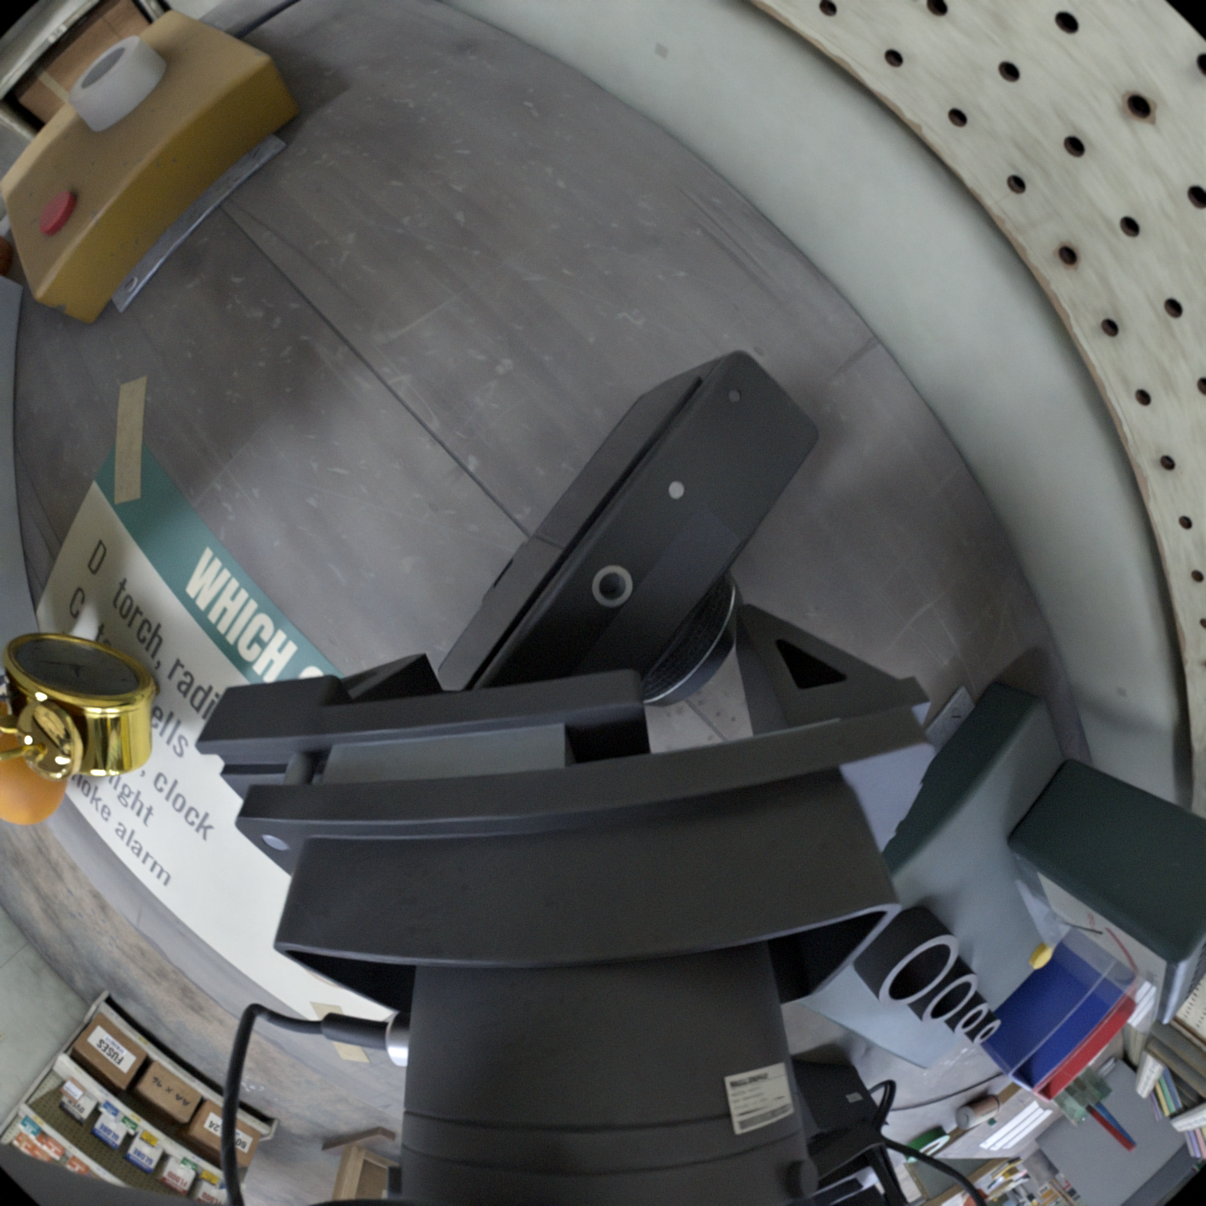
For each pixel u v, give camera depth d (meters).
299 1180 1.299
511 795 0.063
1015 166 0.075
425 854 0.061
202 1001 1.120
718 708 0.208
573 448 0.191
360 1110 1.233
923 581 0.212
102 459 0.166
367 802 0.064
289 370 0.175
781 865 0.053
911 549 0.210
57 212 0.095
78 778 0.179
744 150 0.164
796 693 0.101
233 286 0.166
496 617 0.138
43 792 0.141
